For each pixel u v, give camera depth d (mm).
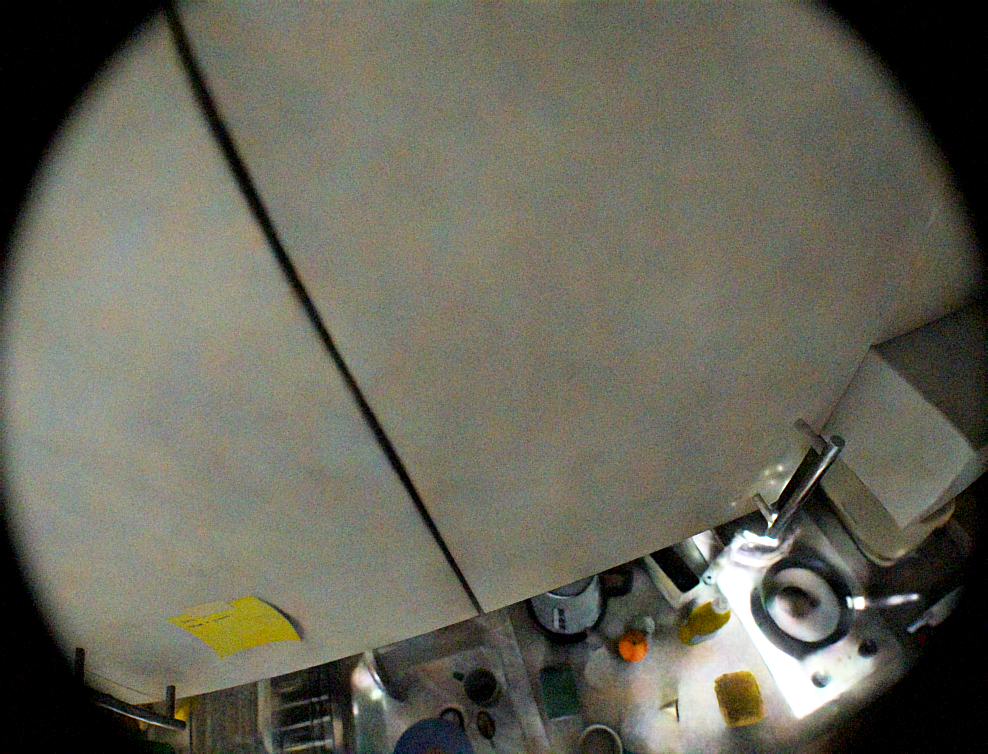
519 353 216
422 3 113
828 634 805
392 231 157
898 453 315
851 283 253
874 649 752
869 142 184
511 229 170
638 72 141
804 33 142
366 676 964
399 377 205
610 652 881
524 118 143
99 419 172
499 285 186
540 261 183
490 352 210
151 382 169
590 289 201
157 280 143
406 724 960
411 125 135
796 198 196
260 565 281
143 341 156
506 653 908
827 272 239
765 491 454
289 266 165
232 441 202
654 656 861
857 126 176
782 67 150
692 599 924
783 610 856
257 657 390
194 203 131
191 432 192
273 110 121
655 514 403
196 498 221
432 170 147
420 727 941
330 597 339
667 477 357
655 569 922
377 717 943
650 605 931
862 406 341
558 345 219
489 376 221
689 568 902
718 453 354
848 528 939
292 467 226
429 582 367
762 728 735
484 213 162
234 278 152
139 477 200
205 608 299
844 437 369
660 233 190
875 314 285
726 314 239
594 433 282
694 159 169
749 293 233
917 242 245
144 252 135
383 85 125
